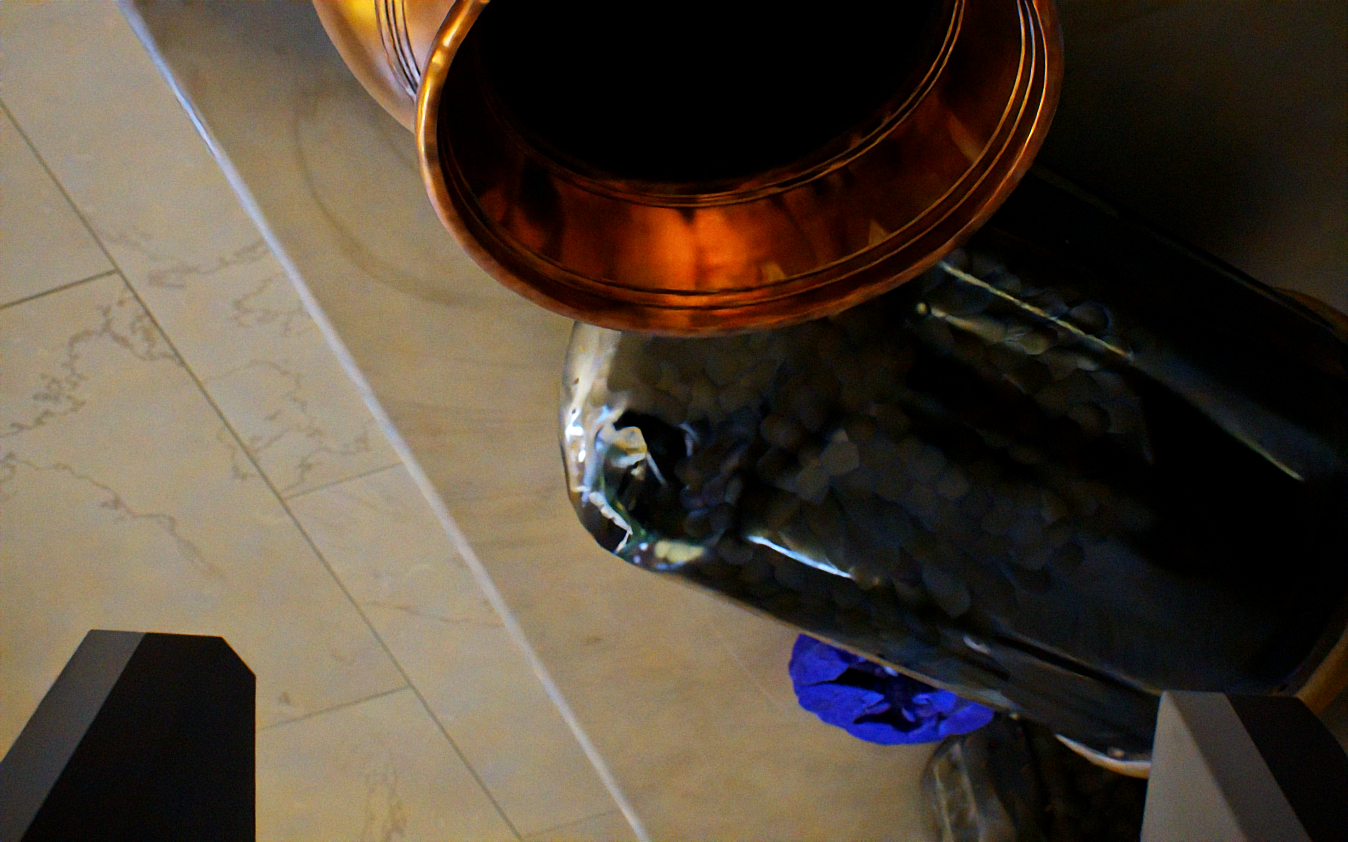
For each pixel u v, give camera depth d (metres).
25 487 1.894
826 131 0.367
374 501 1.966
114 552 1.967
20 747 0.112
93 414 1.844
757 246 0.362
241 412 1.866
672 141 0.407
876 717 0.576
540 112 0.403
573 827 2.370
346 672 2.131
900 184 0.357
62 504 1.915
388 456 1.929
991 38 0.339
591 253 0.355
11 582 1.976
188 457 1.895
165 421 1.861
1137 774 0.467
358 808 2.292
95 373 1.812
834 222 0.360
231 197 1.702
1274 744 0.120
